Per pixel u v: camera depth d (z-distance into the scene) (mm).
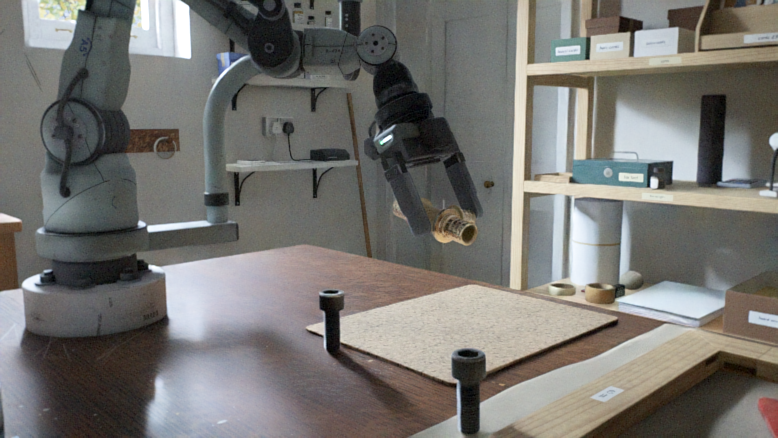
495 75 3145
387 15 3232
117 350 633
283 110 2995
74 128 670
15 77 2235
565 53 2107
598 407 462
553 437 418
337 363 599
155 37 2706
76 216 675
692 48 1929
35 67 2275
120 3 691
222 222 833
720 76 2191
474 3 3189
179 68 2634
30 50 2258
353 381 558
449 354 613
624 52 1969
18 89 2245
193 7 659
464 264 3419
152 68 2558
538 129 3020
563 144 2614
